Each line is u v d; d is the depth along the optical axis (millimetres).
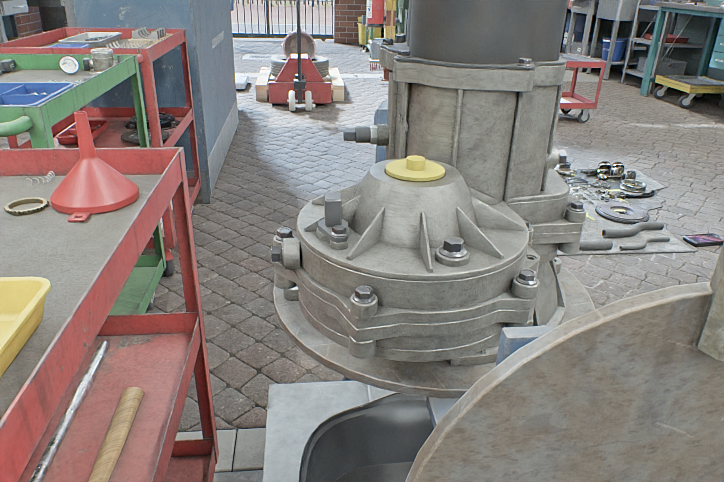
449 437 233
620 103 5426
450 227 469
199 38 2591
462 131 521
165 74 2565
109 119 2496
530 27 504
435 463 239
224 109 3392
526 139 552
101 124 2362
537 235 596
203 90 2671
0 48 1765
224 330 1875
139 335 1073
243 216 2735
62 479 768
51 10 5799
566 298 719
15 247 691
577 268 2334
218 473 1342
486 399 226
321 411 1054
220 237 2516
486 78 496
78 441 831
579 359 222
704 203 3057
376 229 463
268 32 9265
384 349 456
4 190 863
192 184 2702
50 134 1089
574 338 217
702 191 3222
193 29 2496
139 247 681
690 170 3575
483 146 528
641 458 250
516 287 455
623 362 225
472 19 483
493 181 547
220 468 1356
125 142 2179
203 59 2688
